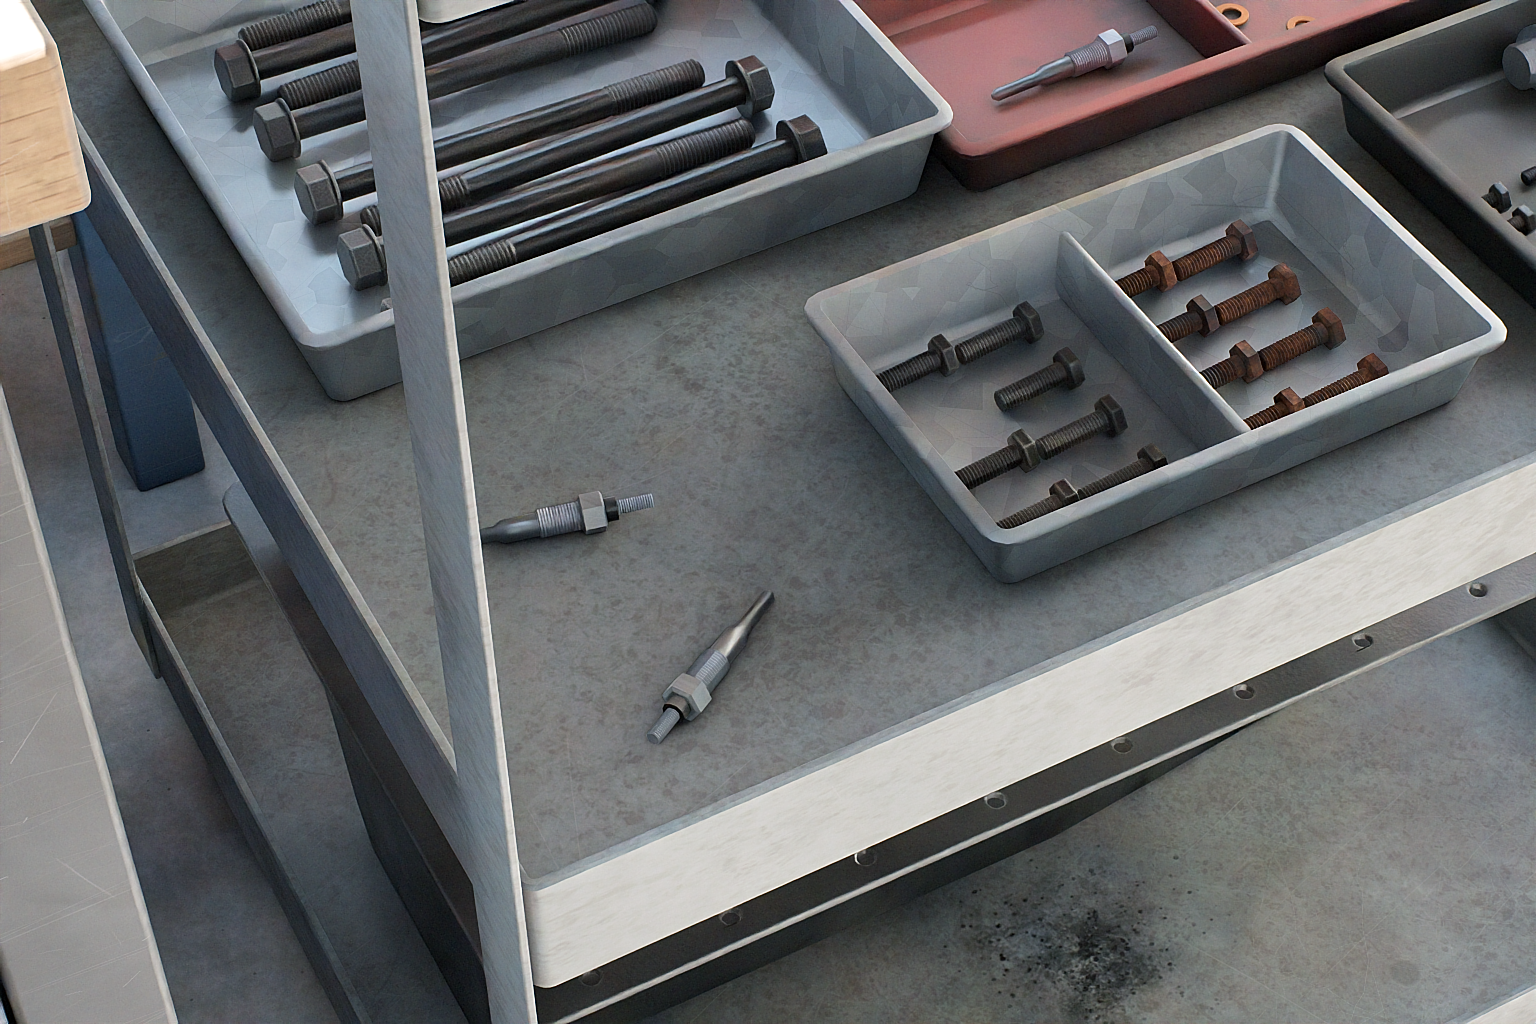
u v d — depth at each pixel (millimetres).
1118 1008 1227
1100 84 1104
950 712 842
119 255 1033
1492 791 1304
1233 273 1030
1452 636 1367
